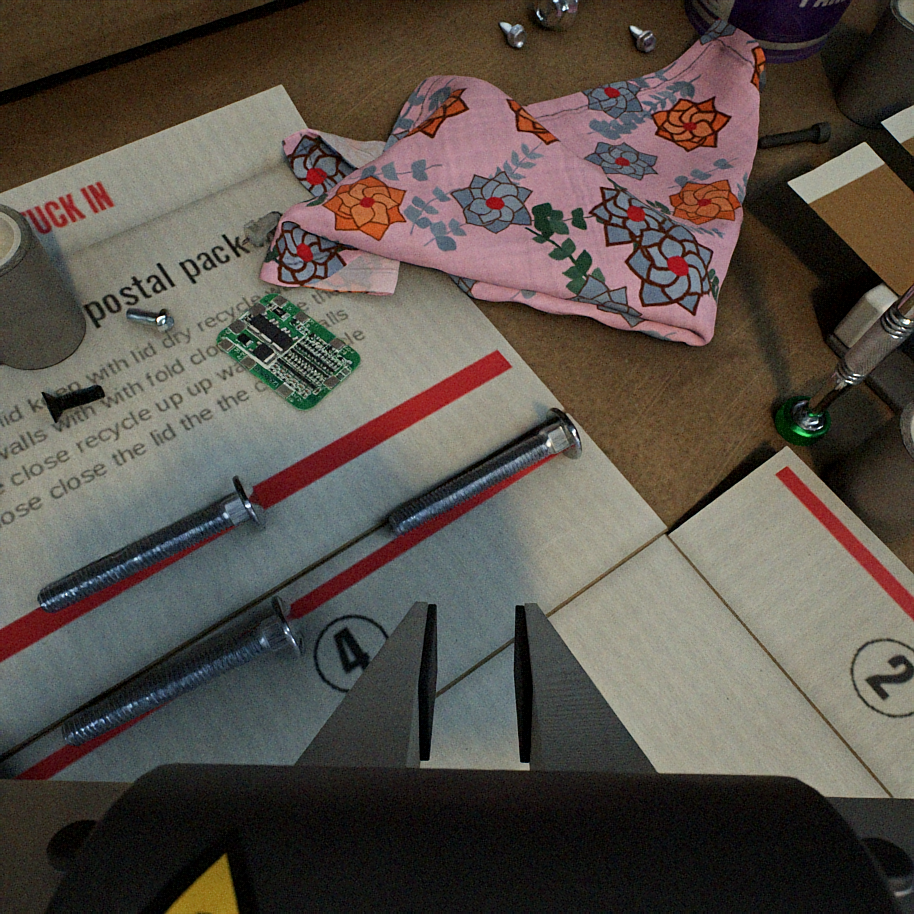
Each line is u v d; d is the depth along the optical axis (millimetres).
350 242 312
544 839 61
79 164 327
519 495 286
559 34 412
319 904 56
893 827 88
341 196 310
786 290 344
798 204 369
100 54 347
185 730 242
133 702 234
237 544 270
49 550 265
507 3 421
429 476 287
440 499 272
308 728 245
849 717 258
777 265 350
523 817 63
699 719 255
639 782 70
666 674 261
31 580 260
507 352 315
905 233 316
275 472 283
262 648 242
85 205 325
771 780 71
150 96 369
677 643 266
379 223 305
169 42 387
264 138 351
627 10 426
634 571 276
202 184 341
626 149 373
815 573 275
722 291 341
